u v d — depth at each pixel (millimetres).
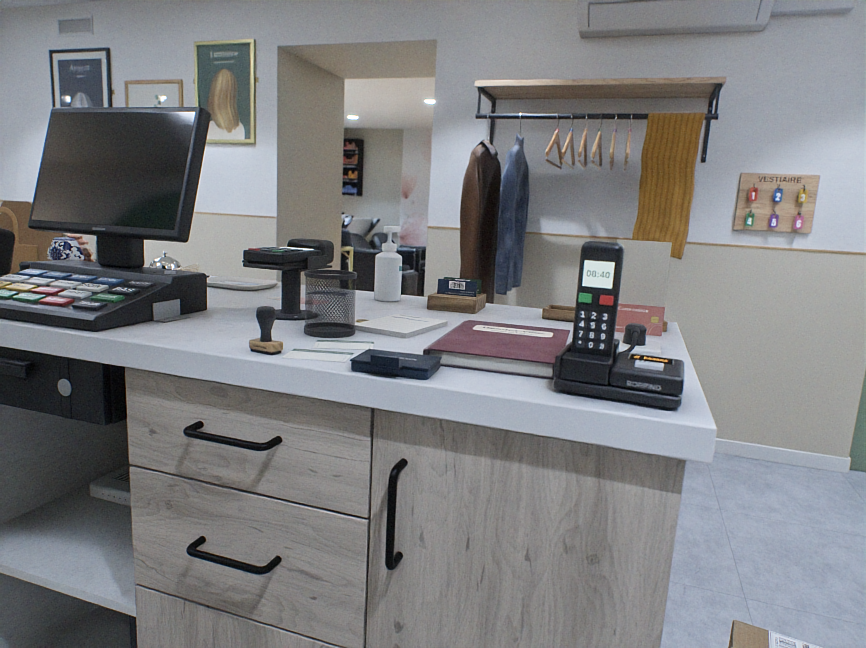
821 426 2802
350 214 8400
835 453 2801
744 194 2740
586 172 2961
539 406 657
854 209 2626
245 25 3431
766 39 2631
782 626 1685
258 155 3538
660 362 695
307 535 811
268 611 854
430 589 762
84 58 3822
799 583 1896
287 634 850
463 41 3052
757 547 2099
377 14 3173
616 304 687
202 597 891
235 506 843
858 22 2516
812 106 2615
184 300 1037
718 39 2689
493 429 700
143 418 873
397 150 8030
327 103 3980
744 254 2792
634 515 662
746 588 1855
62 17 3829
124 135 1056
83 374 890
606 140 2908
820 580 1919
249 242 3653
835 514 2379
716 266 2838
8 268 1135
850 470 2834
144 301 952
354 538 787
